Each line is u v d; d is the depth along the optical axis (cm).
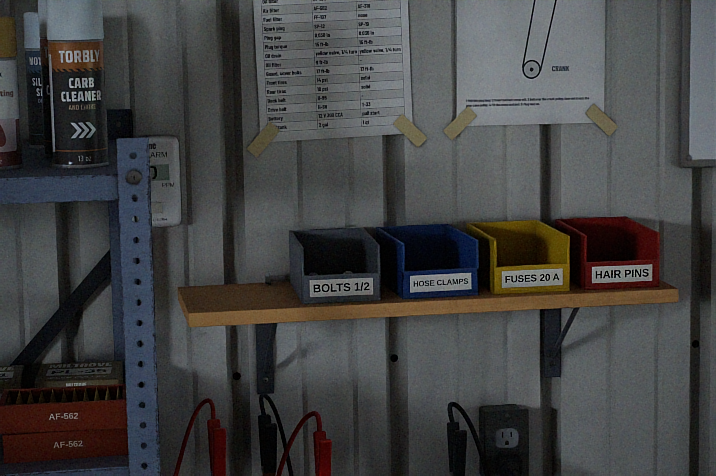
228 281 250.5
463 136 251.7
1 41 203.6
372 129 249.0
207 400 242.7
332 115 247.8
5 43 204.0
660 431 263.6
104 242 245.0
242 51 244.5
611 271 239.4
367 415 255.2
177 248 246.9
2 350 244.7
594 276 239.2
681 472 265.0
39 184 198.9
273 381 251.4
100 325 246.6
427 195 252.0
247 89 245.4
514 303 235.4
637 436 262.9
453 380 256.7
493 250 236.3
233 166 248.5
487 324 256.4
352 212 250.6
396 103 249.0
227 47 245.9
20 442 207.1
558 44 251.9
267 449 239.5
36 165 210.2
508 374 258.3
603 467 262.7
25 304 244.5
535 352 258.3
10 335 244.6
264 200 248.0
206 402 243.0
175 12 242.1
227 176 248.6
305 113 247.1
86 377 234.8
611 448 262.7
